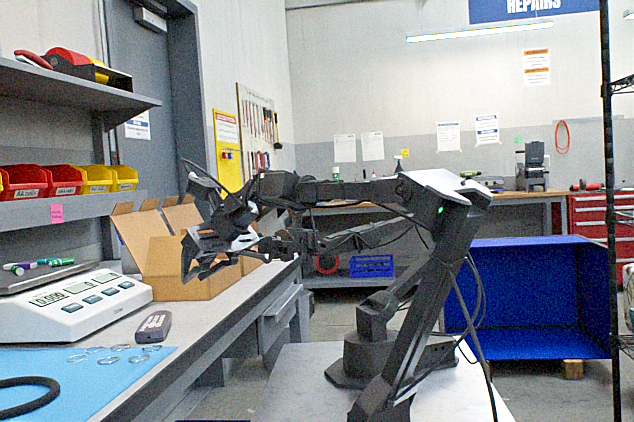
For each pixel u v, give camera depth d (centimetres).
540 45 516.8
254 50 425.7
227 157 332.0
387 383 67.0
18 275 104.2
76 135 187.0
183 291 121.3
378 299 119.6
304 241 112.4
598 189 497.5
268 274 147.8
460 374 115.6
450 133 535.5
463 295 357.1
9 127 155.4
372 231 113.9
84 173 159.6
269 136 450.4
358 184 67.6
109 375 76.2
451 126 534.8
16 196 132.1
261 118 416.4
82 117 191.2
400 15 535.0
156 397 75.2
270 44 480.6
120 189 180.6
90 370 78.9
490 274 353.3
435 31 469.5
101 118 195.5
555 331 340.5
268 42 473.5
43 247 166.0
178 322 103.4
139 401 70.5
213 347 106.2
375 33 540.0
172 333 96.1
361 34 542.2
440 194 56.1
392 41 538.0
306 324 335.7
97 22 204.3
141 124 266.9
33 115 165.8
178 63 303.7
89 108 188.3
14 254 153.6
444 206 57.2
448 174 64.3
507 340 329.9
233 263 92.3
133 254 123.5
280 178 74.9
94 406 65.7
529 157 461.5
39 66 142.2
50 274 104.2
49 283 106.5
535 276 349.0
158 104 192.1
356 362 114.9
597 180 517.4
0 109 152.3
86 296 103.7
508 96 524.6
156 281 122.2
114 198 172.0
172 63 302.7
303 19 550.2
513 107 524.6
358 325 122.0
